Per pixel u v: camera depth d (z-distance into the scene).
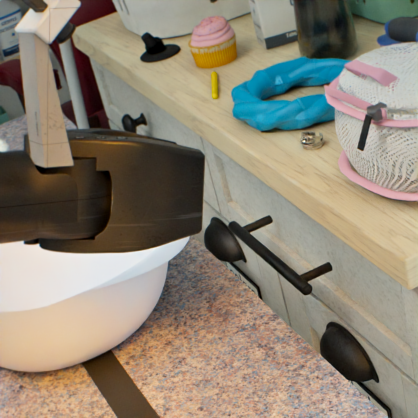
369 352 0.960
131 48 1.293
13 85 2.187
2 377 0.909
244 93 1.000
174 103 1.112
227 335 0.901
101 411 0.843
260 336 0.891
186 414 0.820
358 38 1.166
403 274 0.769
